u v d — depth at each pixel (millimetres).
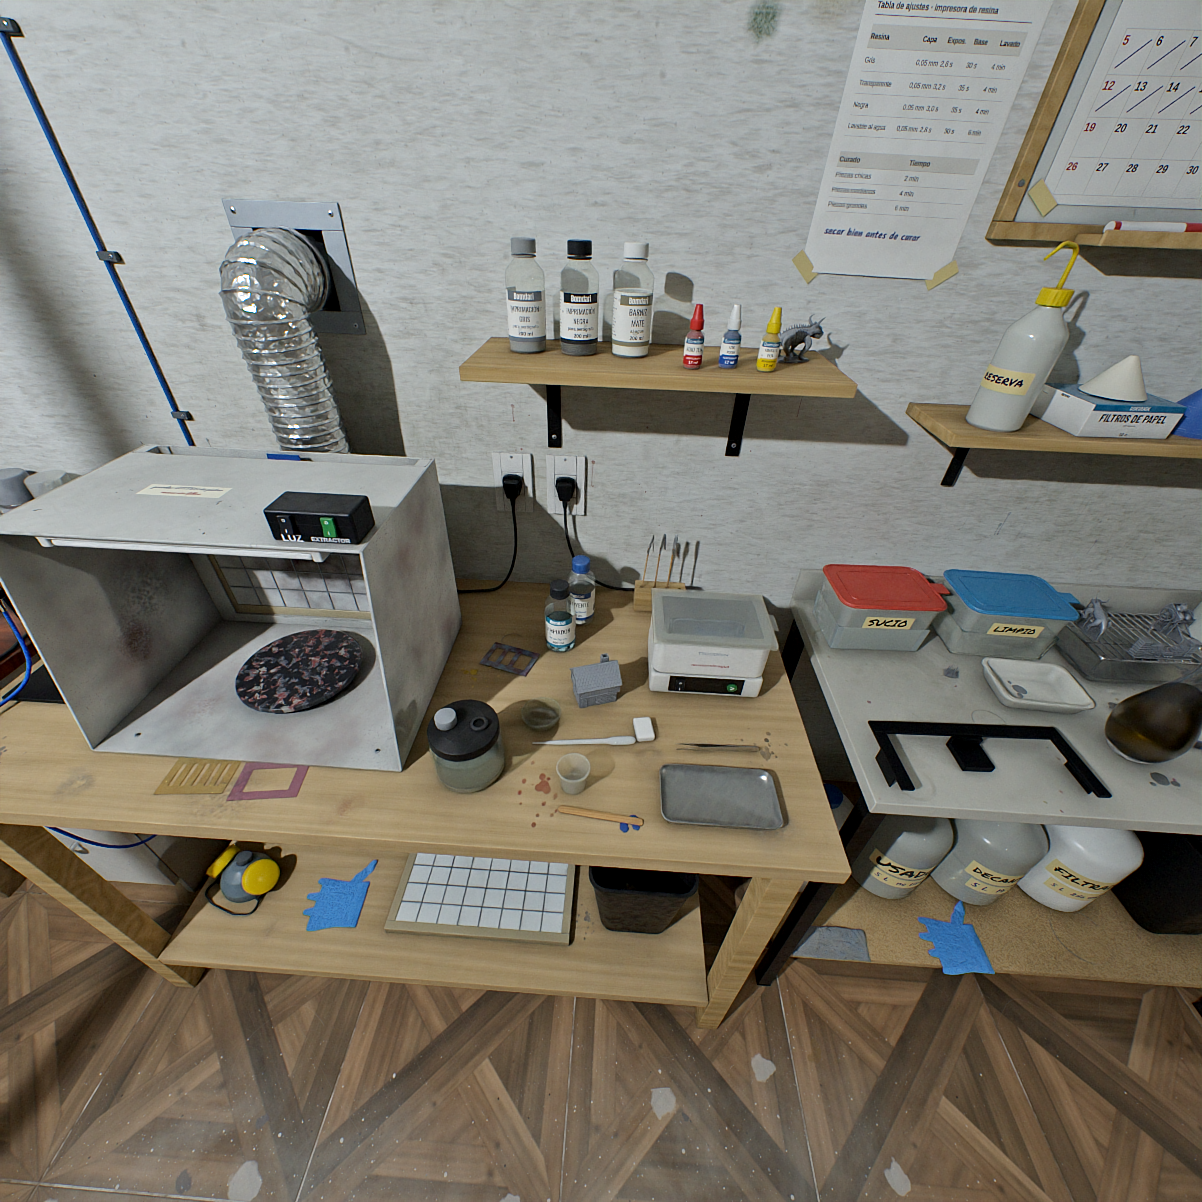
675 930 1149
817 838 676
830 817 700
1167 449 729
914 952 1136
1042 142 651
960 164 680
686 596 876
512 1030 1146
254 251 685
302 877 1216
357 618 965
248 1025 1140
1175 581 1042
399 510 675
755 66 638
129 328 865
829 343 818
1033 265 742
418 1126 1023
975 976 1251
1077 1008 1206
